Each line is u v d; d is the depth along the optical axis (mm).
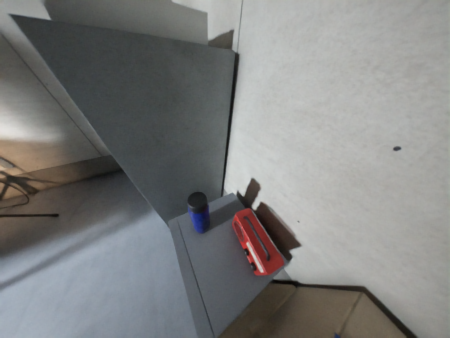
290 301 347
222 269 357
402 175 149
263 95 308
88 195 922
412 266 162
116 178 1092
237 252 397
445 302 143
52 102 678
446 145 116
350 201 211
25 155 752
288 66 231
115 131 292
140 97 276
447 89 107
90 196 916
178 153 442
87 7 184
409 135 135
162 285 551
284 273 481
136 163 378
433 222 137
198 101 356
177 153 440
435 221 135
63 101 700
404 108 132
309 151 252
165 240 713
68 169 939
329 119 202
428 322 161
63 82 200
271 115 307
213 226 464
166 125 353
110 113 264
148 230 751
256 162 427
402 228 162
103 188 989
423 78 116
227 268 360
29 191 883
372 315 192
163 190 524
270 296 446
